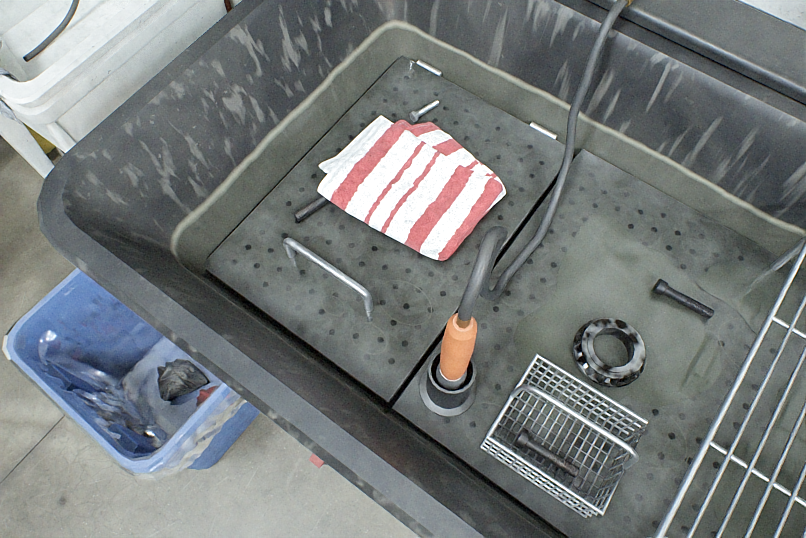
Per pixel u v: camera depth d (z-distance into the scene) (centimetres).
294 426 50.9
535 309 73.3
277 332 69.5
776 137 65.9
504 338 71.7
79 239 58.2
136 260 59.1
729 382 69.5
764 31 66.4
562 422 67.6
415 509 48.1
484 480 64.5
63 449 154.1
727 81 66.0
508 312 73.1
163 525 146.6
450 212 74.8
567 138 73.2
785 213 71.8
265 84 74.9
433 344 75.4
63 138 108.2
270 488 150.1
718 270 75.2
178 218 72.0
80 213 60.8
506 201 79.6
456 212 74.7
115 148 63.8
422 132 81.6
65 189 60.7
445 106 86.2
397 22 86.5
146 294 55.8
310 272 75.5
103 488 150.2
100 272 56.8
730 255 76.2
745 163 70.3
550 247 76.7
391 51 89.0
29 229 180.6
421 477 50.1
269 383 52.3
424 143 79.3
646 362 70.4
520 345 71.3
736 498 54.4
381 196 76.4
